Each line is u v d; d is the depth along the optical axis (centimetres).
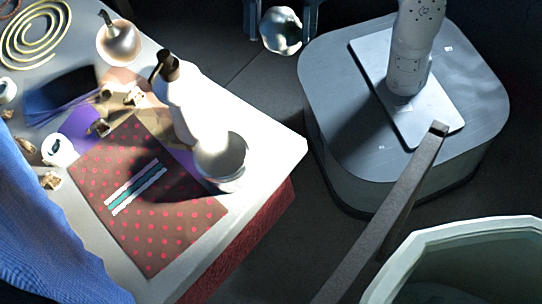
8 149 33.0
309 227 100.1
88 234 43.8
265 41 39.6
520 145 114.3
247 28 40.0
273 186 53.4
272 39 39.1
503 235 36.1
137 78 65.2
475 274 53.5
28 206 25.5
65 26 75.0
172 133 57.5
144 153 54.5
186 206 48.6
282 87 136.3
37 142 54.3
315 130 109.6
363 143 88.0
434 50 107.1
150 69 66.9
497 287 52.3
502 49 144.2
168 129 58.0
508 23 153.9
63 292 17.9
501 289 52.0
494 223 36.8
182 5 167.7
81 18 76.7
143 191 49.8
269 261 92.4
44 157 50.5
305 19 39.3
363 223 100.4
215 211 48.3
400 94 95.6
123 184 50.4
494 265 47.0
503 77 134.7
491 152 113.8
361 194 89.2
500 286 51.3
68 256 25.5
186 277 41.1
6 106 59.1
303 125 122.4
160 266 41.6
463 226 37.1
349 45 109.7
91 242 42.9
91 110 59.9
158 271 41.1
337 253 94.0
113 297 25.7
